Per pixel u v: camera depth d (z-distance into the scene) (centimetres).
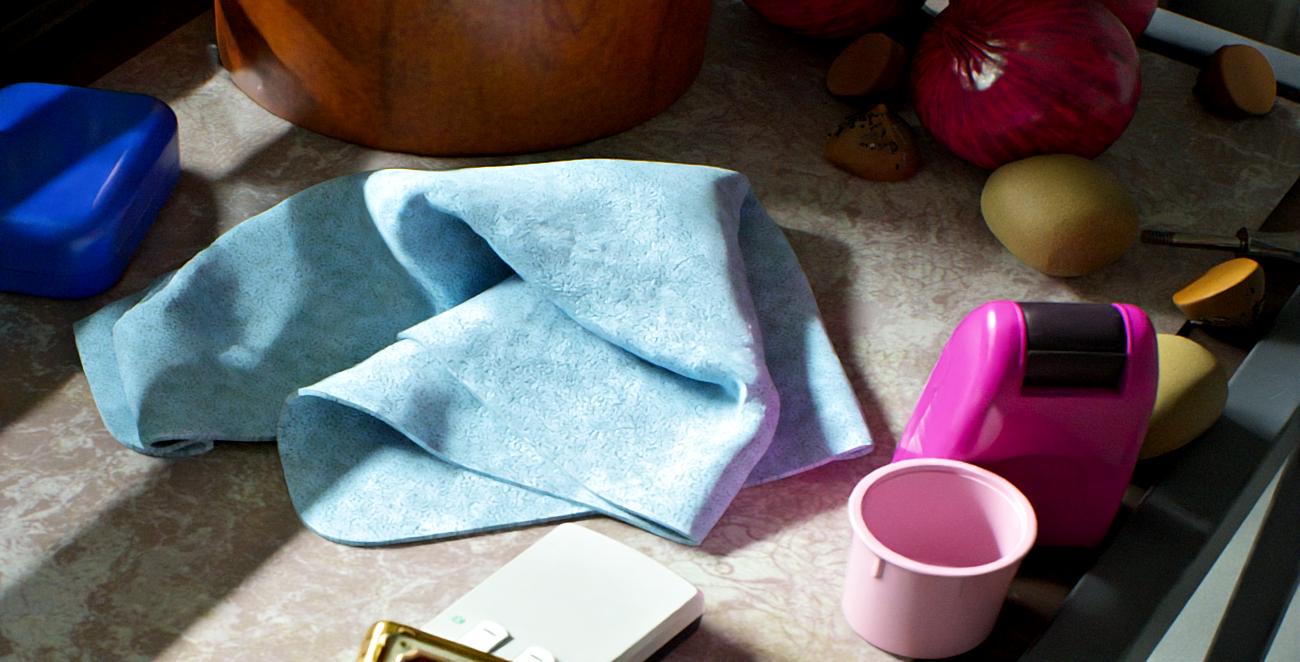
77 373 76.4
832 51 90.7
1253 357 77.6
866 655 68.6
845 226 82.8
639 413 74.0
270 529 71.6
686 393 74.7
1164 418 71.2
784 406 75.0
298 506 72.0
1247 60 87.5
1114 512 70.7
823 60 90.2
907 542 70.4
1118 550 71.1
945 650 68.0
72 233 76.6
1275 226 84.2
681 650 68.6
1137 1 85.3
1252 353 77.8
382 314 77.0
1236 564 192.3
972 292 80.4
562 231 75.1
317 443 73.8
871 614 67.8
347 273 78.1
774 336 77.1
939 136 83.0
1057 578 71.3
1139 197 84.7
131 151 79.3
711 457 71.8
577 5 80.2
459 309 75.5
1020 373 65.4
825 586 70.5
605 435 73.5
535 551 68.4
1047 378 65.9
